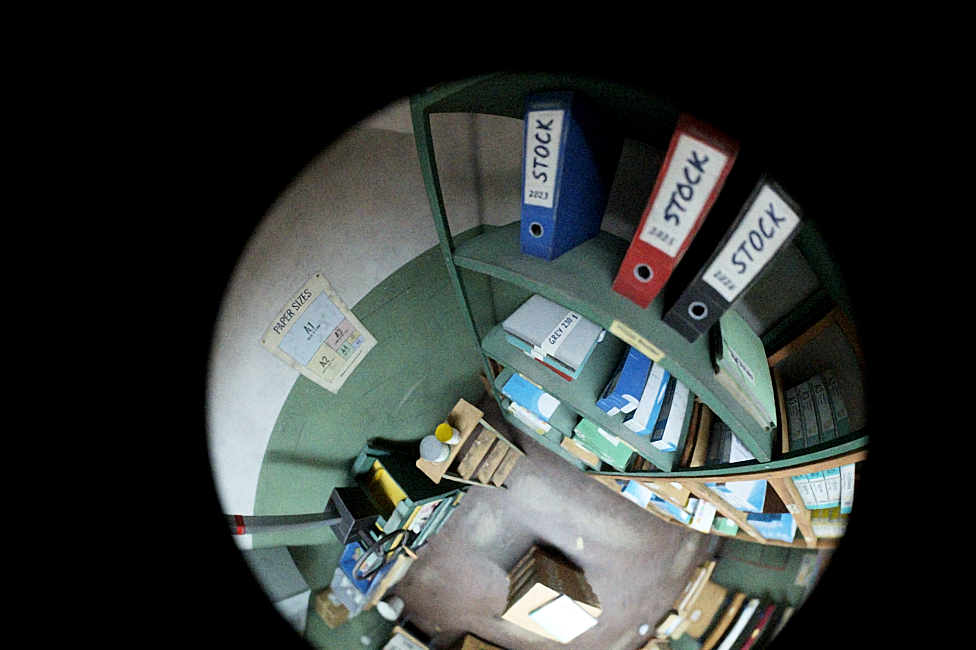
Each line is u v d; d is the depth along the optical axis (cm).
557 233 24.9
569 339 56.7
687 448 60.5
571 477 171.5
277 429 23.3
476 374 154.9
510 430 184.1
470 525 147.9
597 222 32.9
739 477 29.2
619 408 54.3
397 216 31.0
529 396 95.8
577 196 20.1
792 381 27.4
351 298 37.1
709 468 40.0
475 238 34.1
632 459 92.5
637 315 26.3
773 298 20.6
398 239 38.1
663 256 17.6
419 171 22.1
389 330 60.5
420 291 62.9
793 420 20.4
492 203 50.0
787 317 19.4
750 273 10.0
